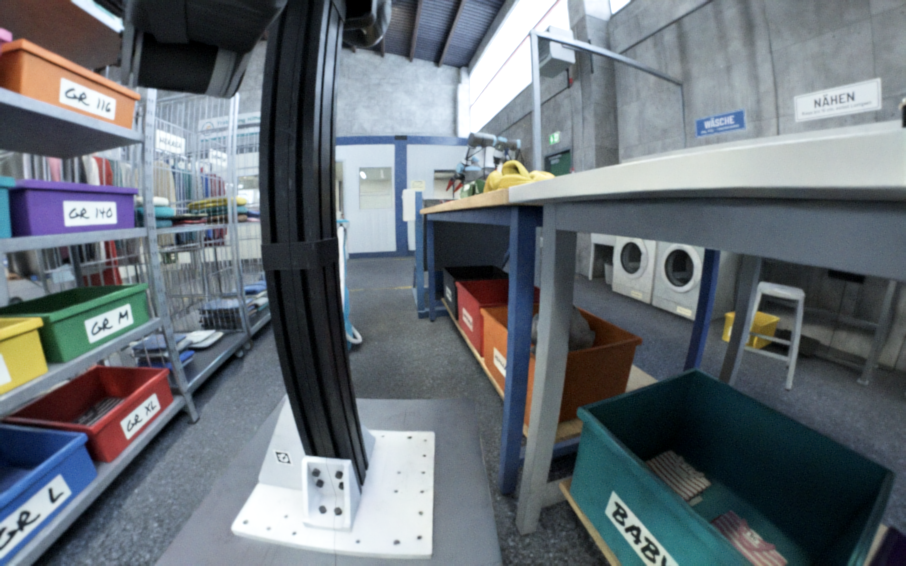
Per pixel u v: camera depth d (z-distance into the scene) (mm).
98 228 564
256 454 370
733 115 2032
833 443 297
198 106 8915
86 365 482
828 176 88
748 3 1524
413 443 430
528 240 635
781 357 1097
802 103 1386
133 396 649
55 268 777
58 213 422
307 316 275
